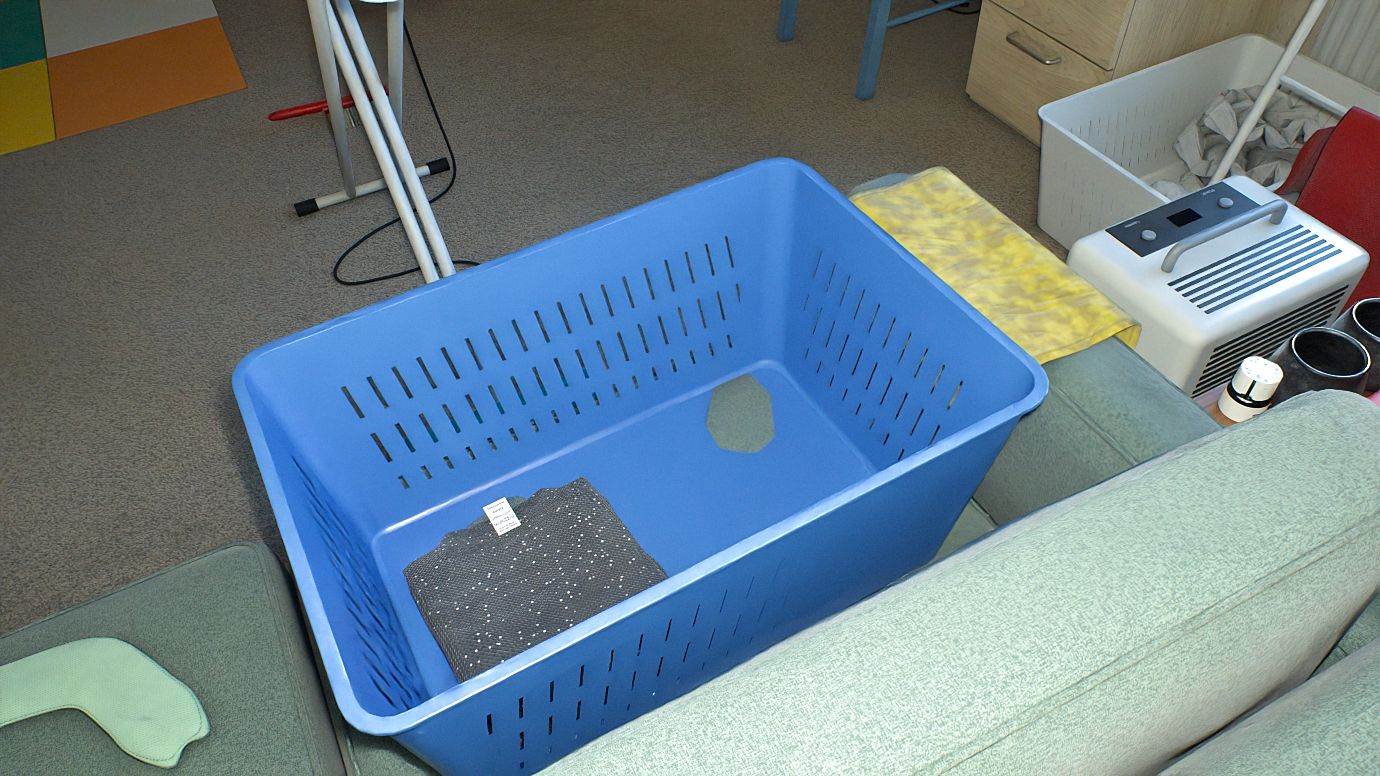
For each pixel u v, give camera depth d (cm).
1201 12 189.4
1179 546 48.6
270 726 87.0
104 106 244.2
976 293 94.8
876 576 89.0
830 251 97.3
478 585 91.2
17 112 244.1
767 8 265.1
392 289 192.3
